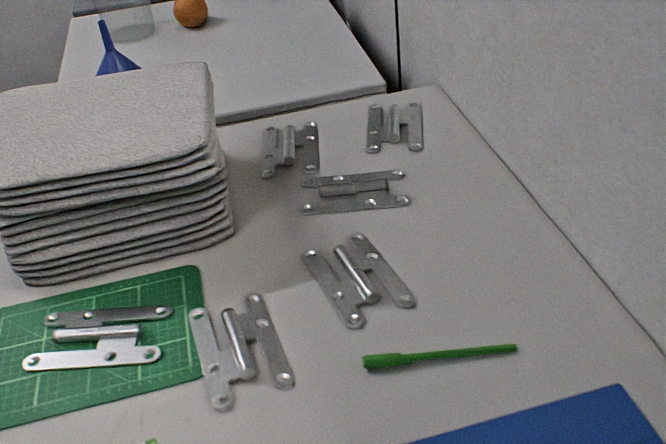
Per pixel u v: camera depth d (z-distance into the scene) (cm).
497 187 86.7
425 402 61.5
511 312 69.4
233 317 70.0
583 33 65.4
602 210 69.4
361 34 158.6
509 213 82.3
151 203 77.1
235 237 83.1
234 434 60.5
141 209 76.7
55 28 277.0
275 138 100.3
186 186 77.0
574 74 68.7
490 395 61.5
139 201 76.2
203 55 128.1
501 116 89.2
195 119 76.6
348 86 112.8
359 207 85.3
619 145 63.6
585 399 59.7
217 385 64.4
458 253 77.3
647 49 56.4
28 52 279.8
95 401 64.4
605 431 57.1
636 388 60.8
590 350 64.6
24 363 68.5
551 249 76.5
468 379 63.1
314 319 70.9
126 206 76.2
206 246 81.6
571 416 58.5
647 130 58.9
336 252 77.3
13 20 271.1
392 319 70.0
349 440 59.0
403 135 98.8
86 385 66.1
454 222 81.8
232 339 67.7
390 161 93.6
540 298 70.6
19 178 70.0
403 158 94.0
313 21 137.0
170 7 150.7
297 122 104.6
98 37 140.0
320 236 81.8
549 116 76.0
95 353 68.7
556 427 57.8
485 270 74.6
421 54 117.0
